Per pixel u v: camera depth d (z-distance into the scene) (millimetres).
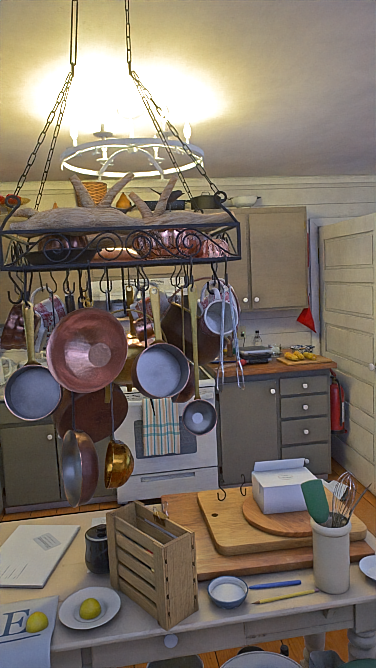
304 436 3688
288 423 3657
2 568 1327
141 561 1187
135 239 1145
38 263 1125
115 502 3637
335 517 1209
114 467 1114
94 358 1127
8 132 2547
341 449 4050
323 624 1310
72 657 1190
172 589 1079
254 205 4144
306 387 3614
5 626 1112
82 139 2743
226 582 1209
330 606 1141
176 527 1147
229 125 2619
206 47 1698
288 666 1569
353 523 1392
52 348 1081
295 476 1484
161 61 1791
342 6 1474
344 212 4274
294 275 3934
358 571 1251
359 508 3364
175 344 1262
